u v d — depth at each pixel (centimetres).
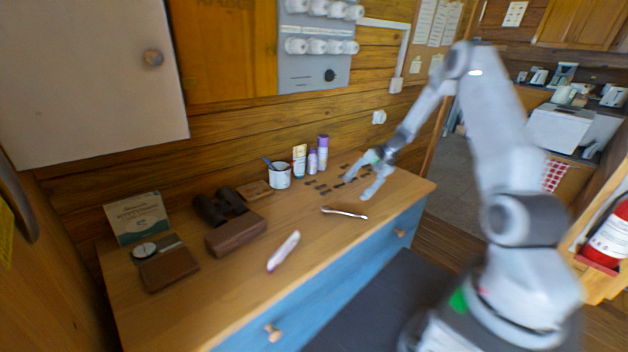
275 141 98.5
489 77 40.8
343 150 131.4
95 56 44.7
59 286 41.8
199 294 57.9
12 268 28.9
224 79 67.1
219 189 85.7
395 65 131.0
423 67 149.4
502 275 34.7
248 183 98.1
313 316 81.7
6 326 23.3
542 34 339.6
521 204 33.8
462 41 45.2
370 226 82.2
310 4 77.9
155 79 52.0
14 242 32.2
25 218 34.9
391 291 66.1
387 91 136.0
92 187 64.5
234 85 69.6
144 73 50.4
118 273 61.3
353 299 63.4
